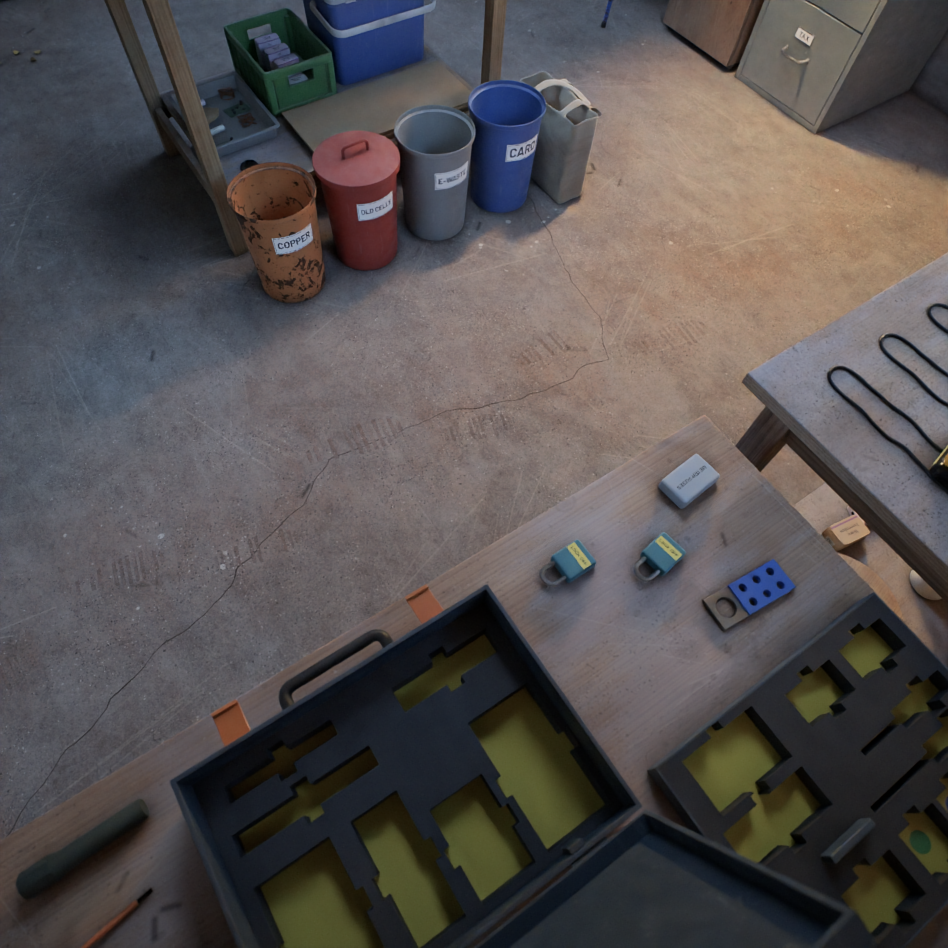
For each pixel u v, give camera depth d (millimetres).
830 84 2436
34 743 1429
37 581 1605
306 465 1788
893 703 697
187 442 1810
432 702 677
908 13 2290
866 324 917
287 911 608
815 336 903
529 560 795
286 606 1597
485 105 2143
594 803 661
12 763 1408
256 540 1677
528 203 2325
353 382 1925
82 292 2061
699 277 2176
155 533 1677
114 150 2398
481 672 693
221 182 1923
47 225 2201
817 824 638
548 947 508
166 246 2168
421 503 1743
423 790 637
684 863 508
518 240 2232
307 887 618
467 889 598
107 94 2559
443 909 613
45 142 2408
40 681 1492
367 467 1790
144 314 2025
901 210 2377
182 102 1691
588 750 650
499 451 1827
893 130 2608
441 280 2131
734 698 724
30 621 1558
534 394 1925
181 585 1614
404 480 1775
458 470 1795
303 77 2185
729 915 424
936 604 1438
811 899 376
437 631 713
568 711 643
